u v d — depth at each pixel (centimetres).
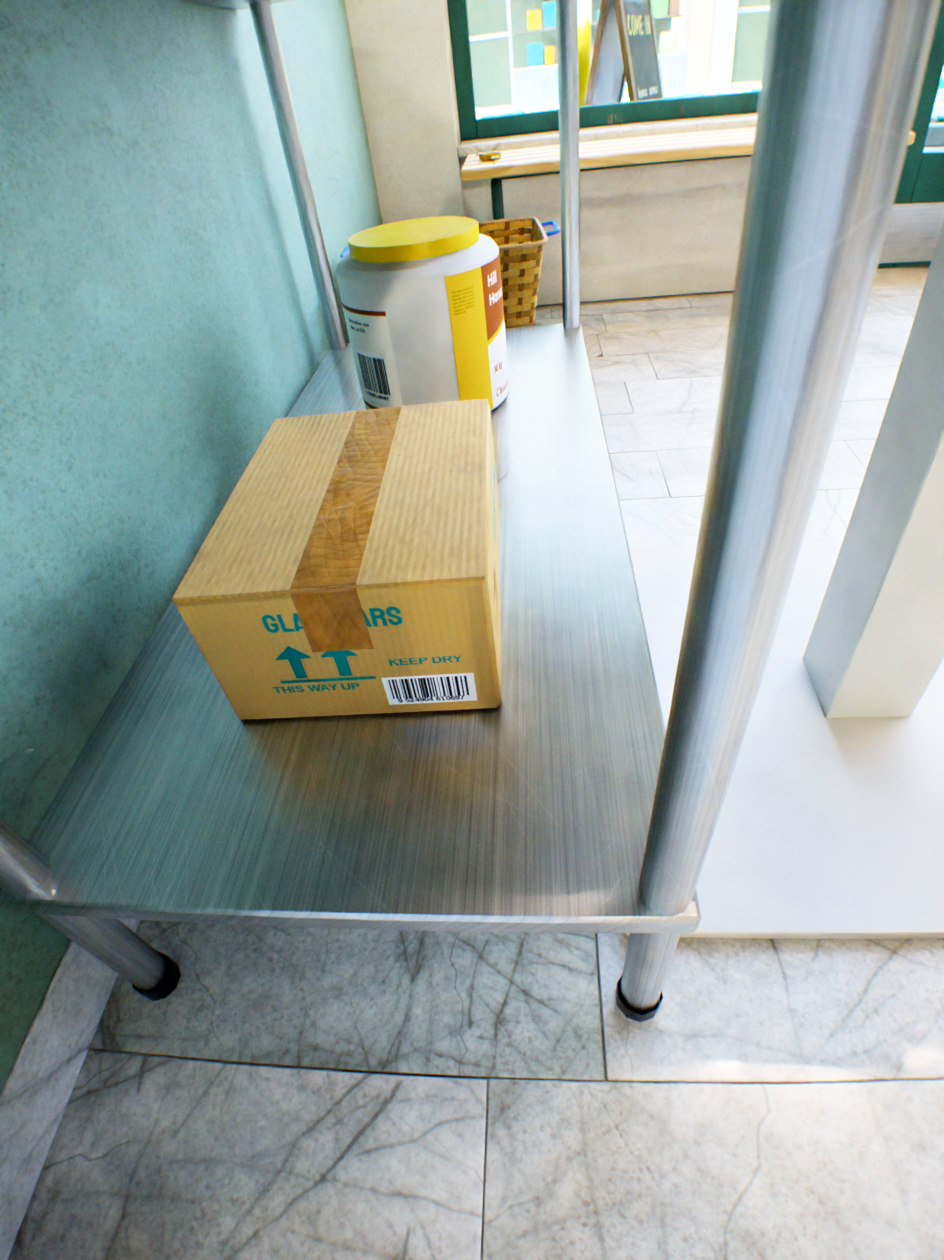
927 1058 48.9
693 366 155.1
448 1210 45.6
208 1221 46.1
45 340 55.3
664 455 124.3
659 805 32.4
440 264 78.6
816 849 62.0
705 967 56.5
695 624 23.6
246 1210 46.5
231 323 91.2
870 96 12.1
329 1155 48.9
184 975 60.6
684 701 26.4
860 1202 42.9
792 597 89.0
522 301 134.0
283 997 58.4
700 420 133.7
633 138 162.7
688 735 27.3
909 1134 45.5
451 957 59.6
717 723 25.9
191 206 80.3
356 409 101.1
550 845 43.3
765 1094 48.8
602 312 192.0
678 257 190.6
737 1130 47.3
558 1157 47.4
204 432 83.1
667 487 116.0
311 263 113.7
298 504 53.0
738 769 69.8
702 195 178.9
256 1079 53.4
